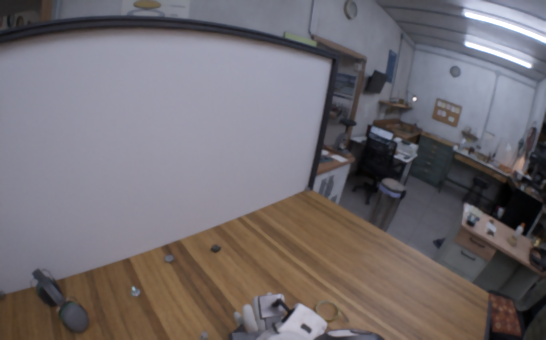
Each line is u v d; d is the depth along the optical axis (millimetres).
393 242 1053
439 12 1821
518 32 1124
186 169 817
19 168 385
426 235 2350
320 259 924
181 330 555
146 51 545
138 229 761
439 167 3594
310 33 1803
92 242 635
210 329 580
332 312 682
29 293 439
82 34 395
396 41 3056
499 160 2878
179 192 834
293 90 1026
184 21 552
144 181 714
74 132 489
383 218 2070
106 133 563
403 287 779
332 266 890
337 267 886
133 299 608
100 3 758
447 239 1676
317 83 1121
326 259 926
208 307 654
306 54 982
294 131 1153
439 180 3632
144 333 510
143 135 652
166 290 679
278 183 1241
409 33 3184
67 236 557
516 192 1471
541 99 1704
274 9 1480
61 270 560
